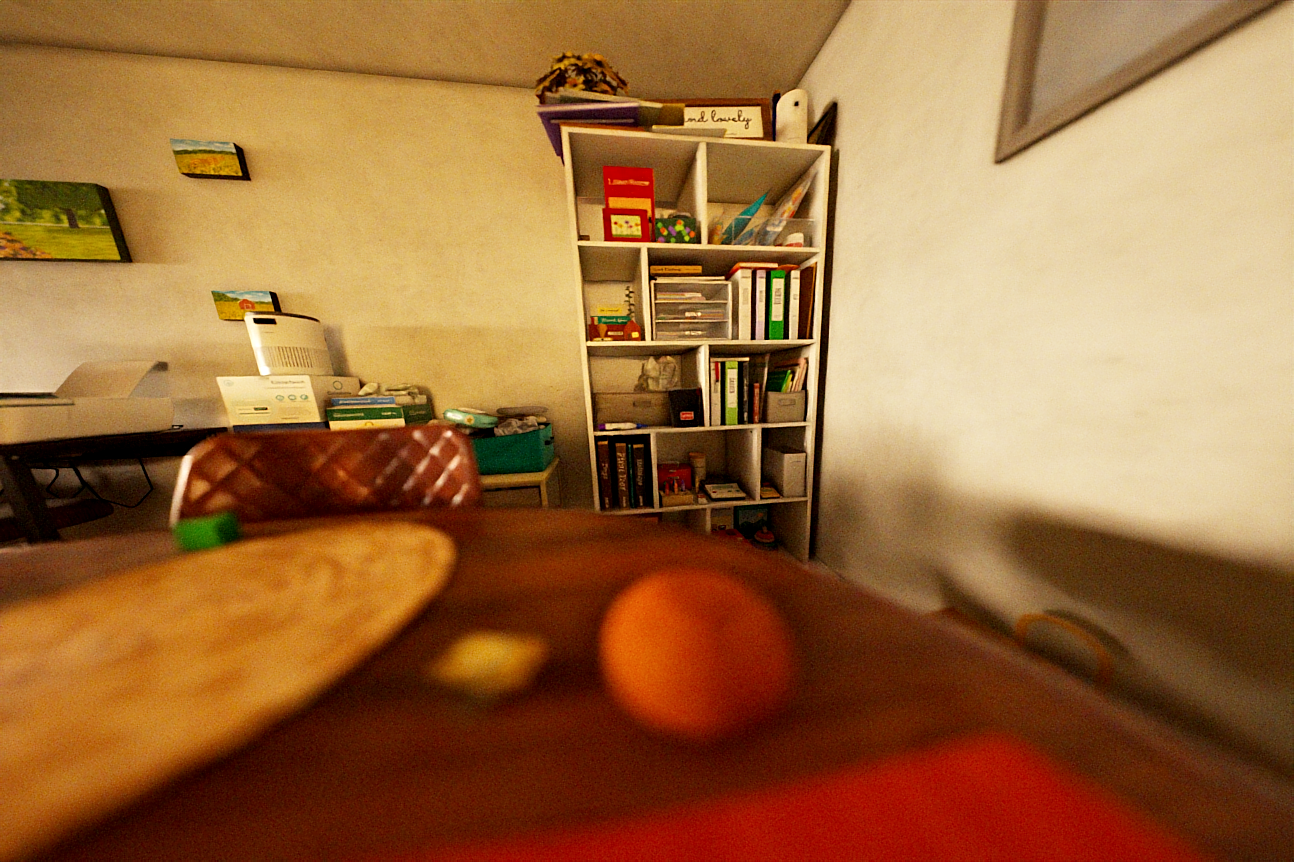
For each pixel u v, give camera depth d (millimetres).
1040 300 563
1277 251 365
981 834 119
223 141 1045
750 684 163
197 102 1019
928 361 764
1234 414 398
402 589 275
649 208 992
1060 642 572
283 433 526
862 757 146
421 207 1151
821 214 1009
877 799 130
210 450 491
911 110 758
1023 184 574
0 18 881
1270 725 390
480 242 1197
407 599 261
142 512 1213
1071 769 139
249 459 507
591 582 286
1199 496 426
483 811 131
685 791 136
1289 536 371
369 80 1066
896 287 831
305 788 141
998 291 621
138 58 983
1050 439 564
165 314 1110
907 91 764
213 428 1146
